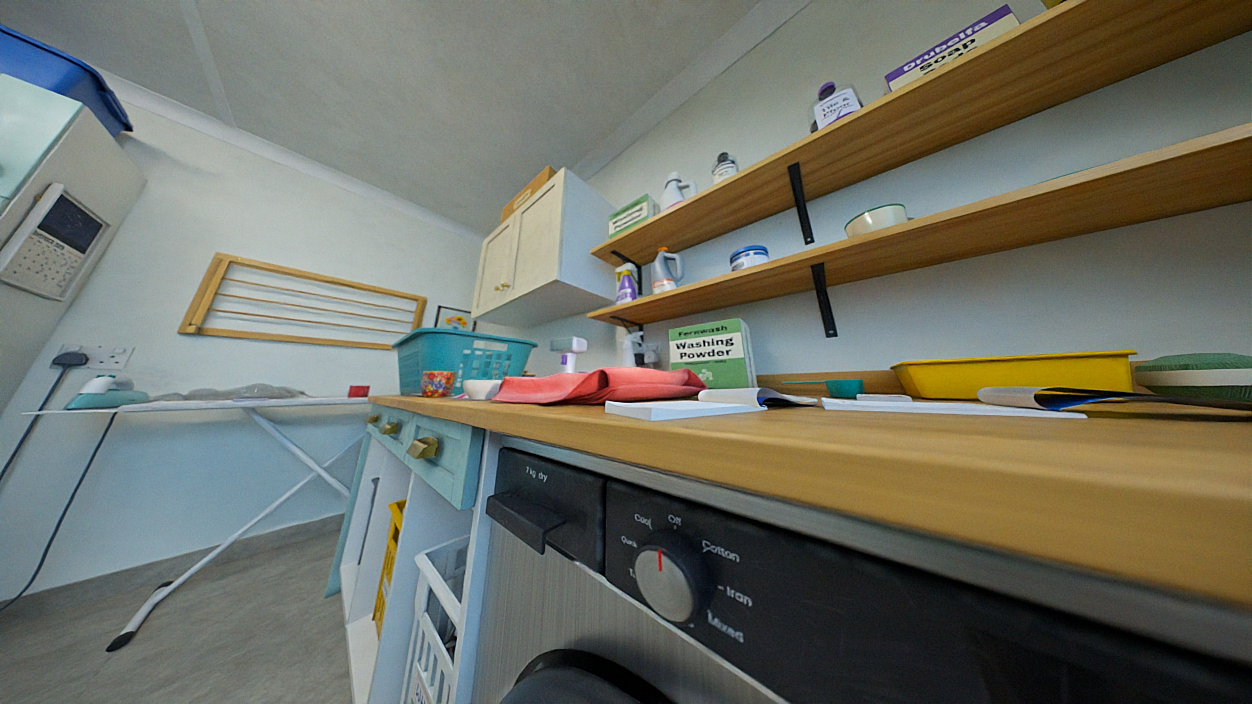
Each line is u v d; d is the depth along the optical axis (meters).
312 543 1.156
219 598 0.854
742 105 0.880
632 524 0.195
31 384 0.839
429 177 1.500
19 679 0.618
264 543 1.107
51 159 0.734
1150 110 0.395
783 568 0.133
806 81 0.753
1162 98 0.391
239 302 1.169
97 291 0.942
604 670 0.199
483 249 1.442
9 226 0.691
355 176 1.488
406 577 0.512
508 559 0.294
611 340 1.067
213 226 1.152
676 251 0.924
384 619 0.484
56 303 0.858
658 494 0.192
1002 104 0.449
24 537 0.798
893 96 0.438
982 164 0.496
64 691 0.592
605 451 0.163
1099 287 0.393
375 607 0.672
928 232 0.399
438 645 0.404
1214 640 0.072
